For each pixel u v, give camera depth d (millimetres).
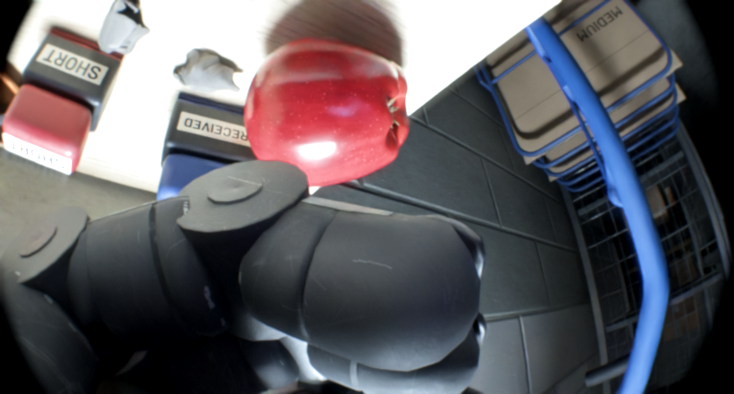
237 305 52
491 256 667
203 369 63
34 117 104
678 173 925
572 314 865
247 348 66
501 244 717
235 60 183
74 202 244
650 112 748
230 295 51
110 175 264
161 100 199
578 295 962
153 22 145
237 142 204
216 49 173
